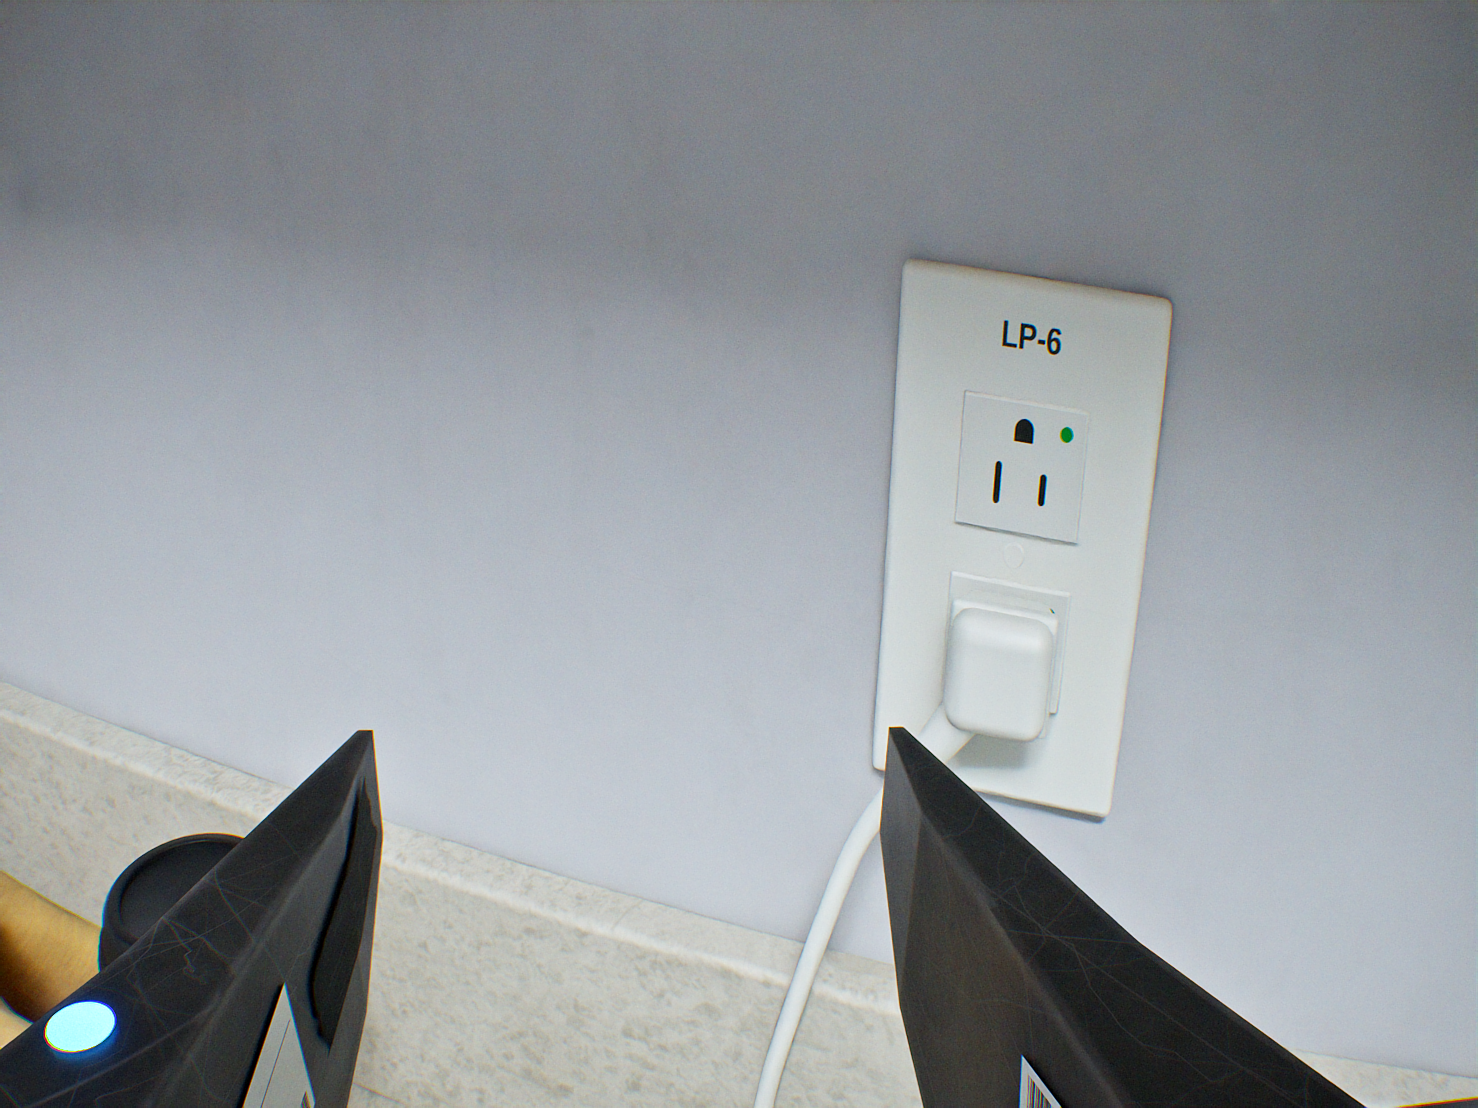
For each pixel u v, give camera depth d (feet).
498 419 1.226
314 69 1.185
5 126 1.339
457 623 1.310
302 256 1.248
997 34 0.978
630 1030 1.305
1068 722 1.103
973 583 1.090
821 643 1.181
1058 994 0.282
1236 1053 0.259
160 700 1.502
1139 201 0.978
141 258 1.320
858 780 1.209
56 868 1.582
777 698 1.212
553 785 1.328
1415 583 0.982
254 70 1.207
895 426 1.082
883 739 1.167
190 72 1.233
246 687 1.441
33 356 1.420
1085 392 1.018
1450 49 0.859
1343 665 1.022
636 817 1.305
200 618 1.437
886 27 1.006
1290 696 1.046
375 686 1.372
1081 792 1.117
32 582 1.531
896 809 0.397
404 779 1.396
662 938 1.266
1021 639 1.023
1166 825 1.118
